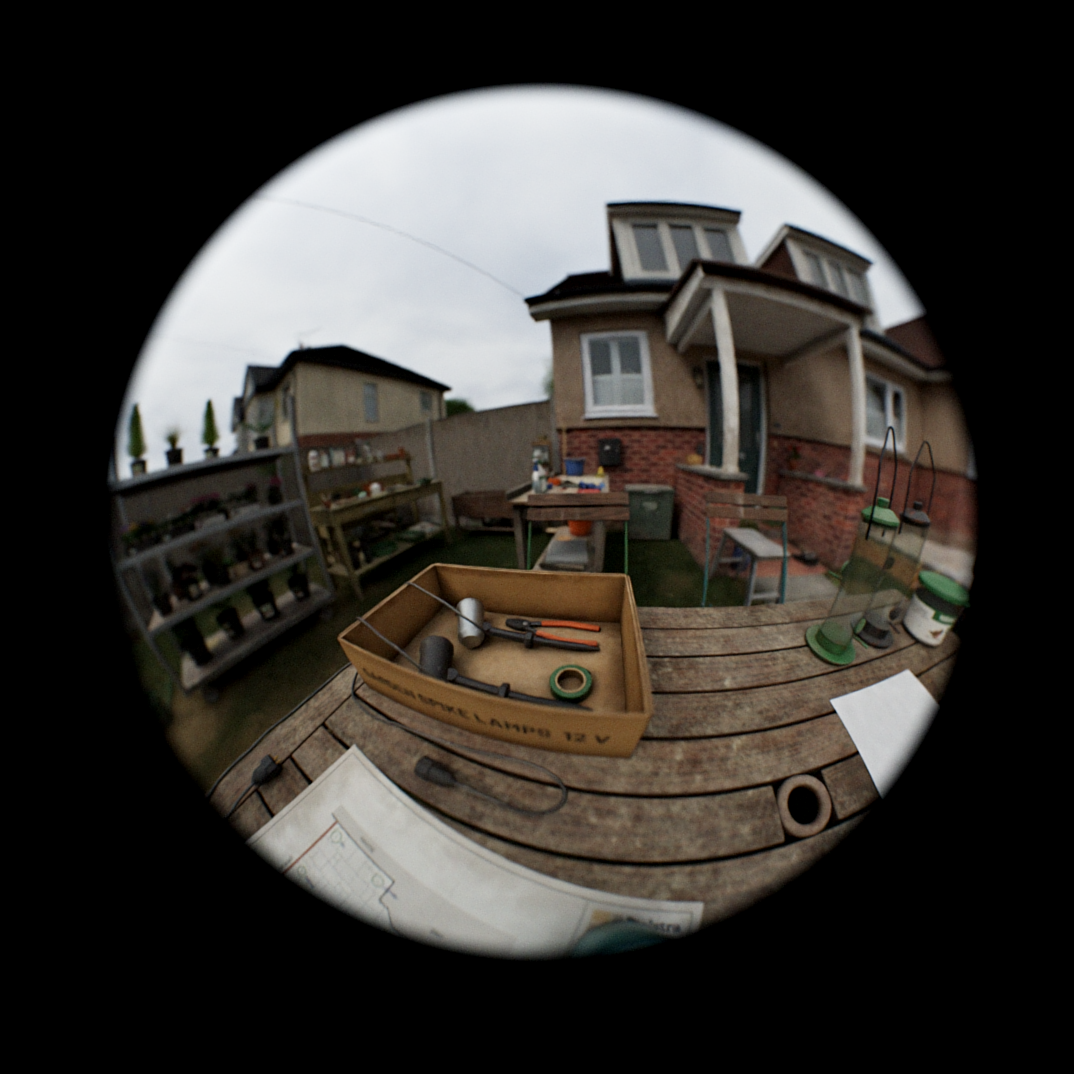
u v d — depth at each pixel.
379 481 2.416
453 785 0.153
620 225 1.929
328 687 0.252
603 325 2.386
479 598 0.479
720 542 1.521
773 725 0.160
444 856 0.081
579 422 2.868
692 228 1.640
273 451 0.932
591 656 0.350
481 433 3.306
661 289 1.774
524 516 1.387
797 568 1.563
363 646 0.281
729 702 0.218
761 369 2.018
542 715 0.179
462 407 21.932
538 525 3.497
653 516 2.534
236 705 0.448
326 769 0.131
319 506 1.684
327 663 0.973
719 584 1.612
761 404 2.180
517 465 3.310
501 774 0.178
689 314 1.548
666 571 1.937
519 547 1.440
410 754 0.187
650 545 2.517
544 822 0.125
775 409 2.051
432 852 0.082
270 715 0.523
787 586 1.373
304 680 0.807
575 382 2.722
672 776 0.151
